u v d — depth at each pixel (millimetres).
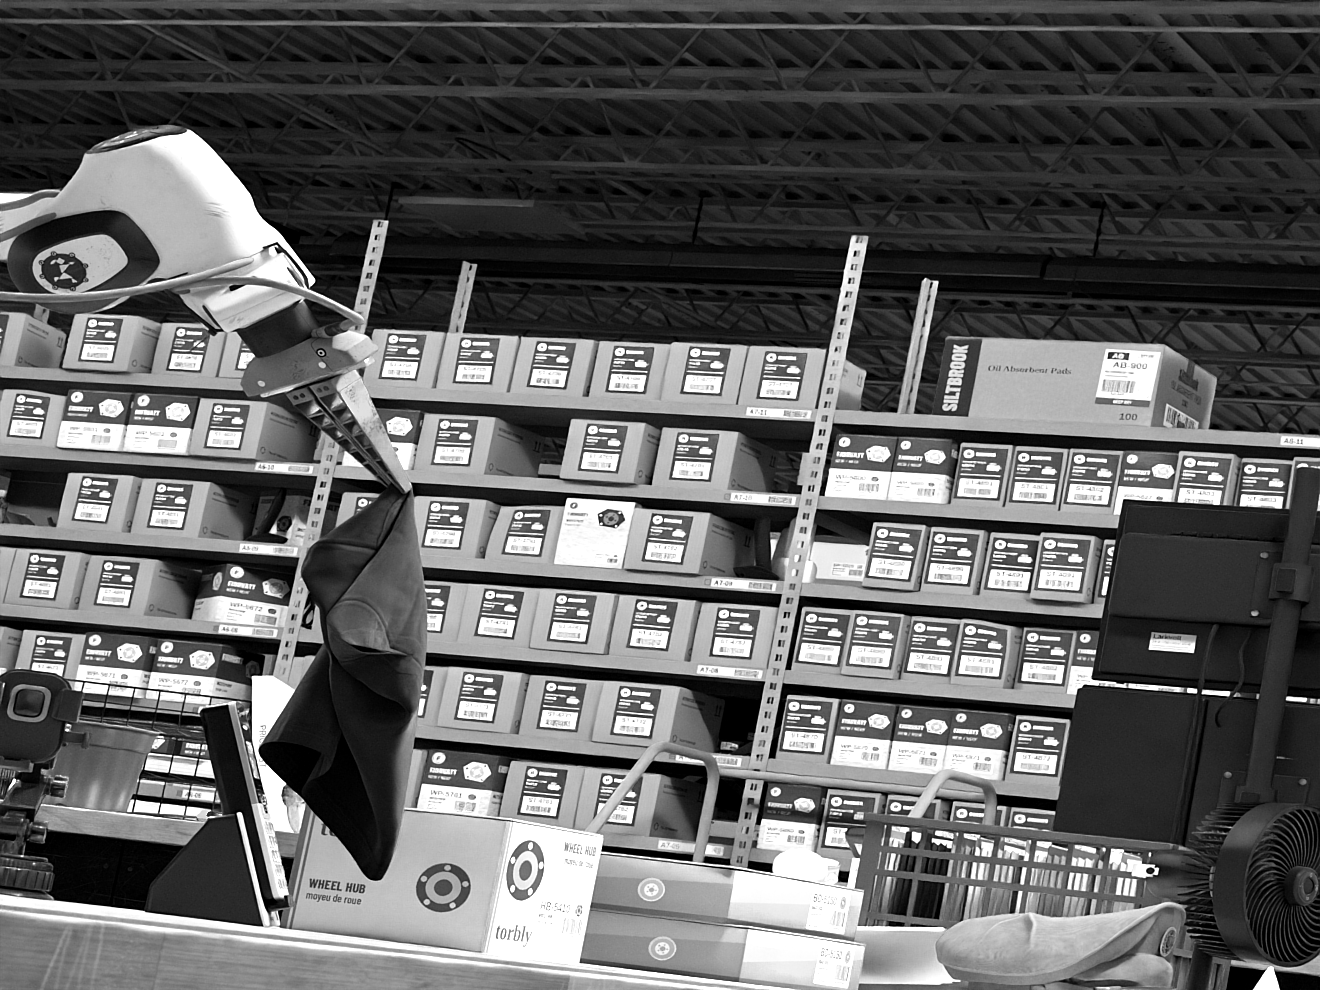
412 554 2626
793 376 7771
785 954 3444
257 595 8243
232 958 1618
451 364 8122
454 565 7970
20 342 8593
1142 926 3611
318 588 2600
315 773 2608
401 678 2577
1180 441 7400
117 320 8456
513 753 8276
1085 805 4938
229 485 8751
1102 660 5009
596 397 7942
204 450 8271
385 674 2583
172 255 2551
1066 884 4197
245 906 2450
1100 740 4953
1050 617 7725
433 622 7983
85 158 2546
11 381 8813
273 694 5481
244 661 8234
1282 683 4830
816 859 4863
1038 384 7563
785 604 7639
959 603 7494
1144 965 3616
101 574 8343
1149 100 12303
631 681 8209
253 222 2563
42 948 1482
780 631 7628
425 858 3130
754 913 3411
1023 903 4210
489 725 7833
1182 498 7352
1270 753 4811
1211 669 4946
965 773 7086
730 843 9158
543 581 8269
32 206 2670
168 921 1705
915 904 4289
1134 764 4926
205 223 2537
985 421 7575
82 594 8350
